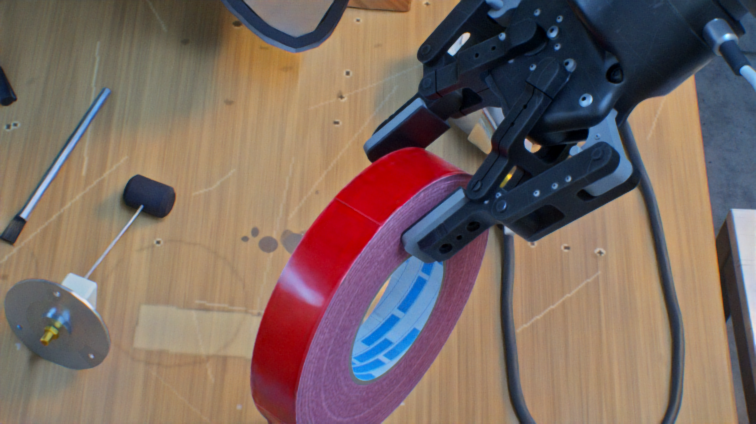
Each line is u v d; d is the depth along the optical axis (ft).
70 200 3.604
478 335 3.489
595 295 3.583
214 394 3.338
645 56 2.016
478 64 2.183
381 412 2.431
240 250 3.565
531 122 2.084
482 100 2.260
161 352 3.387
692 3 1.982
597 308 3.562
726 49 1.970
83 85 3.812
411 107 2.264
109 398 3.308
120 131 3.738
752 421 4.234
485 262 3.609
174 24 3.959
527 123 2.080
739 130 7.623
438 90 2.238
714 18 1.997
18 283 3.221
